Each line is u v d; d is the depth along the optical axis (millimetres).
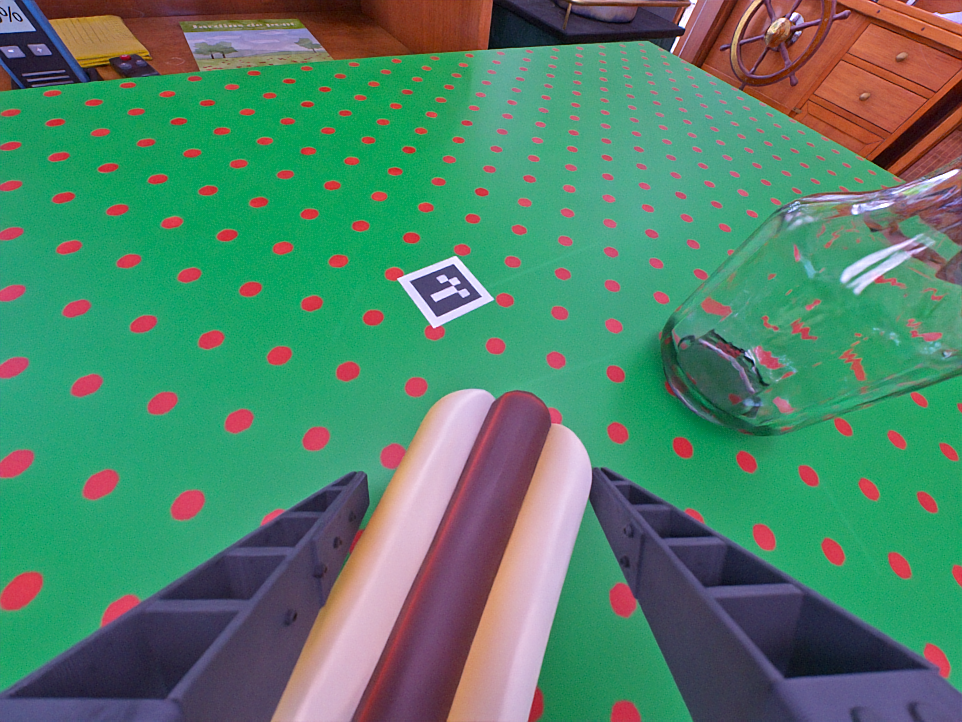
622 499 89
